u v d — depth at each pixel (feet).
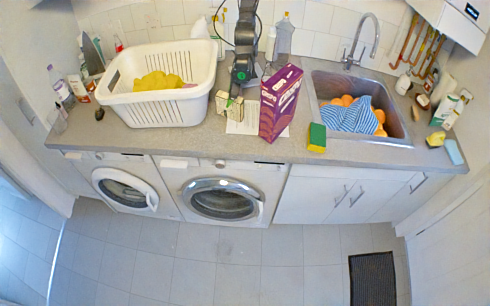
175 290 4.277
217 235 4.960
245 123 2.727
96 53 2.956
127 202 4.307
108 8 2.892
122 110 2.363
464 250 2.409
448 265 2.791
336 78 3.415
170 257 4.664
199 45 2.670
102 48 3.284
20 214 4.868
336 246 4.739
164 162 2.968
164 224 5.072
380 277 4.199
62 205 4.681
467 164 2.391
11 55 1.649
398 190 3.227
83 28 3.092
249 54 1.965
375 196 3.427
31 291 3.662
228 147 2.545
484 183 2.107
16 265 3.942
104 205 5.268
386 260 4.393
